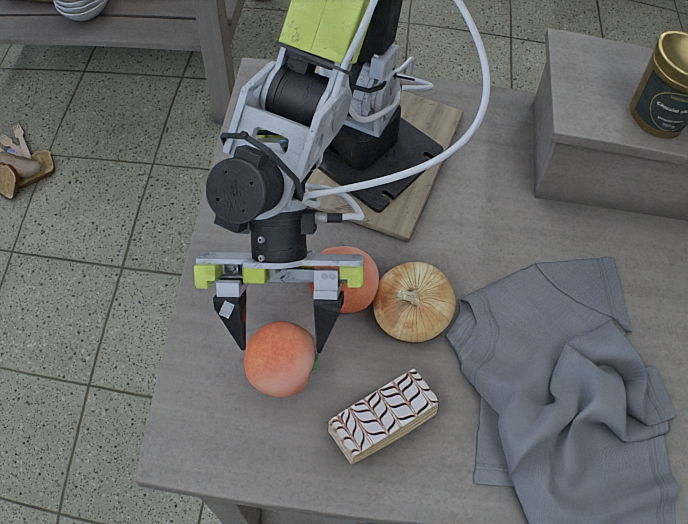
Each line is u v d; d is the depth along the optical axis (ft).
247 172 2.076
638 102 2.643
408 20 7.031
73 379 5.220
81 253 5.720
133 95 6.502
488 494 2.482
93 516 4.744
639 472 2.507
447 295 2.676
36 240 5.765
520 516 2.444
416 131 3.137
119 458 4.956
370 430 2.445
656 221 3.037
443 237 2.966
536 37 6.996
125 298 5.546
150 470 2.489
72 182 6.040
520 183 3.103
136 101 6.468
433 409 2.535
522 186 3.096
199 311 2.786
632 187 2.904
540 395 2.586
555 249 2.955
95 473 4.894
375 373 2.690
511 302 2.816
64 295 5.540
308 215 2.361
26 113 6.401
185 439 2.549
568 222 3.018
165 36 5.705
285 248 2.353
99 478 4.878
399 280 2.685
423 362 2.714
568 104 2.728
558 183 2.959
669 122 2.582
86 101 6.467
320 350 2.470
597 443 2.557
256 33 6.894
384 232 2.954
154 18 5.809
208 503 3.214
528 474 2.442
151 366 5.295
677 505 2.450
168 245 5.774
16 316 5.439
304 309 2.803
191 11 5.848
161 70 6.651
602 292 2.858
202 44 5.506
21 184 5.965
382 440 2.459
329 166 3.038
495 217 3.018
